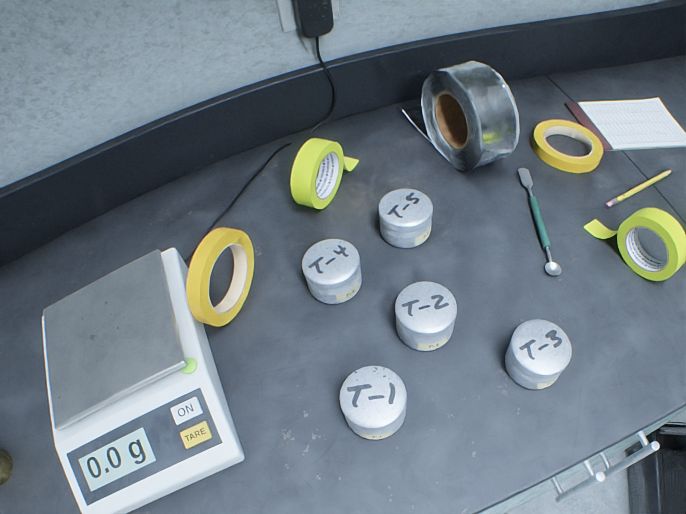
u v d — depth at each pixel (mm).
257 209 584
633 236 540
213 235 442
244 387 504
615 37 659
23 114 437
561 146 633
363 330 526
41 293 549
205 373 444
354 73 575
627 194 596
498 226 576
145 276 460
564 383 509
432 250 562
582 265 560
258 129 598
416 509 466
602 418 497
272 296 540
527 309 537
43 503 459
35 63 404
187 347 451
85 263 563
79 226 586
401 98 650
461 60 616
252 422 492
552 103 670
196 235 572
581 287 549
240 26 464
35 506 458
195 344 452
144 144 529
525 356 467
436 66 613
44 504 459
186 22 434
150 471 435
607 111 664
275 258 558
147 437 434
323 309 534
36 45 392
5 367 513
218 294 542
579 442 489
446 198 590
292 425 491
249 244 501
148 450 434
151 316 444
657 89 702
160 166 573
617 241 549
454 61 614
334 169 566
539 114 658
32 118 444
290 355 516
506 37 599
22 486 464
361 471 477
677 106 688
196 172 612
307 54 536
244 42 484
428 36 577
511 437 490
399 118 645
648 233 582
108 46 420
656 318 539
